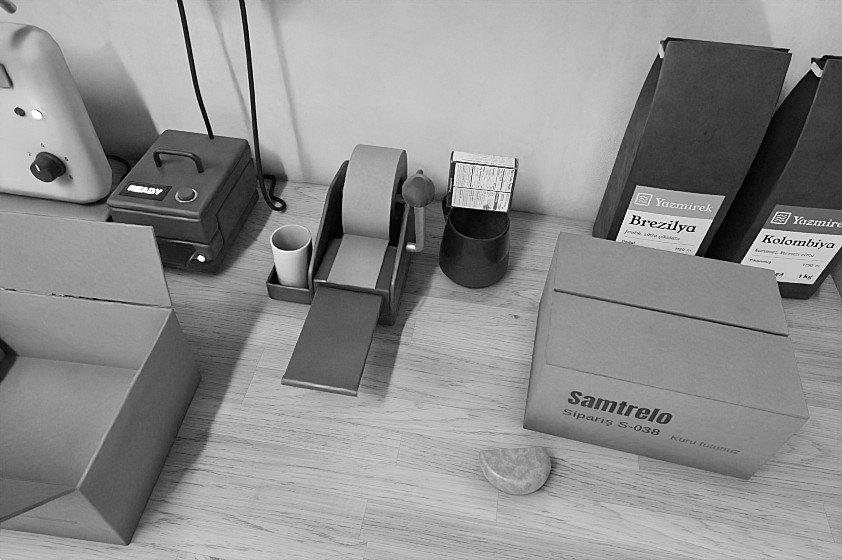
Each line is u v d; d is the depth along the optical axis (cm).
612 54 75.2
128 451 56.4
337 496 62.6
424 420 69.1
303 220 92.2
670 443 63.8
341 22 78.2
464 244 77.6
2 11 85.5
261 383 71.8
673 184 73.1
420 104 84.9
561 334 61.3
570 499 63.2
